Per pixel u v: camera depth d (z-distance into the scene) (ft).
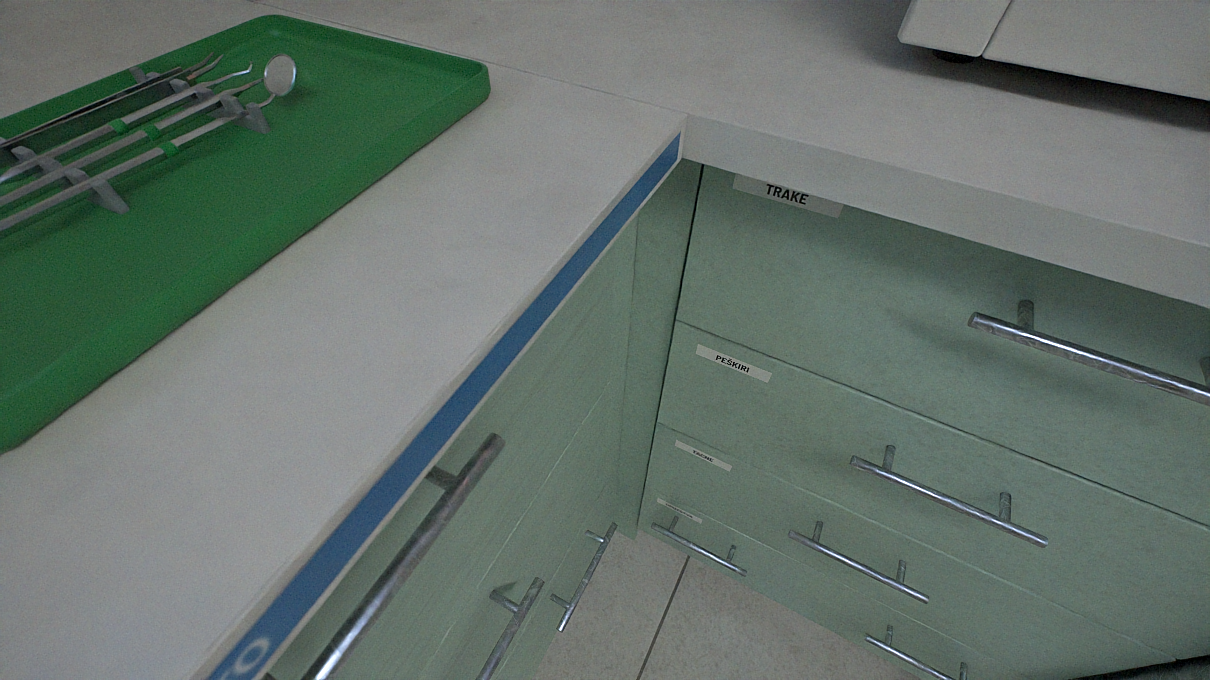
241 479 0.515
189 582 0.453
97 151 0.790
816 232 1.192
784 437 1.784
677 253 1.478
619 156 0.901
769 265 1.320
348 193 0.790
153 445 0.538
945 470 1.519
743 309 1.467
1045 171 0.883
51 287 0.666
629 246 1.486
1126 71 0.932
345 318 0.653
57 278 0.676
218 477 0.516
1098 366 0.973
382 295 0.680
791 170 0.985
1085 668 1.866
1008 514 1.420
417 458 0.587
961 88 1.081
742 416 1.817
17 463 0.524
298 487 0.510
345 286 0.690
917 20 1.023
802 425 1.693
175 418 0.559
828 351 1.423
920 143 0.938
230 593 0.448
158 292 0.598
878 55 1.185
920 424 1.442
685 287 1.518
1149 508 1.272
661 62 1.150
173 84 0.930
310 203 0.736
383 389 0.585
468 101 0.964
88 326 0.624
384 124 0.939
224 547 0.473
